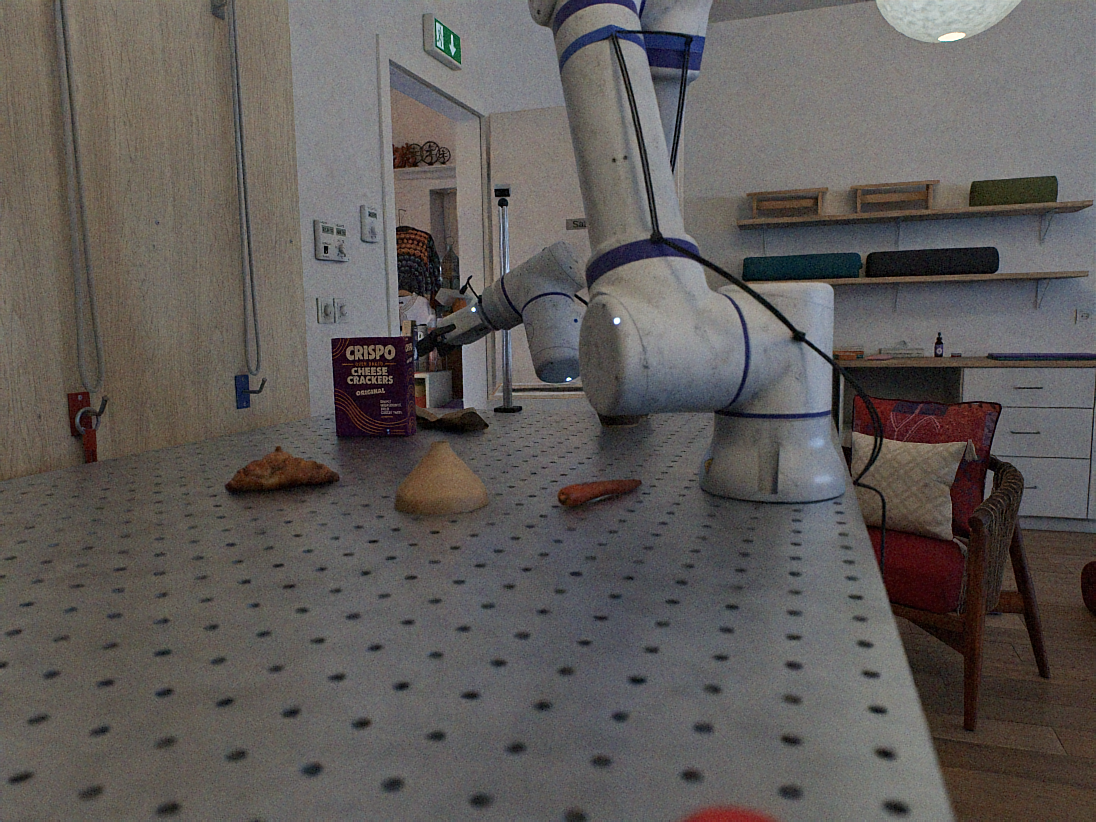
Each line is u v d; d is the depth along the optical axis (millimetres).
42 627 646
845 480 1158
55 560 832
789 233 4843
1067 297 4412
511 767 431
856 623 622
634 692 514
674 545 844
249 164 2136
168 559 828
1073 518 4132
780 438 1033
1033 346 4494
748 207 4902
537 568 775
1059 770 1996
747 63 4805
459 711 494
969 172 4494
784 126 4780
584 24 1117
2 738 471
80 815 395
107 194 1711
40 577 776
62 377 1618
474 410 1834
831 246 4775
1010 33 4351
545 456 1410
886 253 4436
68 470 1360
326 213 2519
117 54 1728
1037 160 4381
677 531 899
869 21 4566
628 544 851
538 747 450
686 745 450
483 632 618
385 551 842
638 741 455
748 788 407
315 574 769
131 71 1764
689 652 574
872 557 790
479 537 890
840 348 4615
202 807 400
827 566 764
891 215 4379
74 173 1634
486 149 3681
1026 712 2286
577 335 1408
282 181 2269
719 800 398
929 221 4589
